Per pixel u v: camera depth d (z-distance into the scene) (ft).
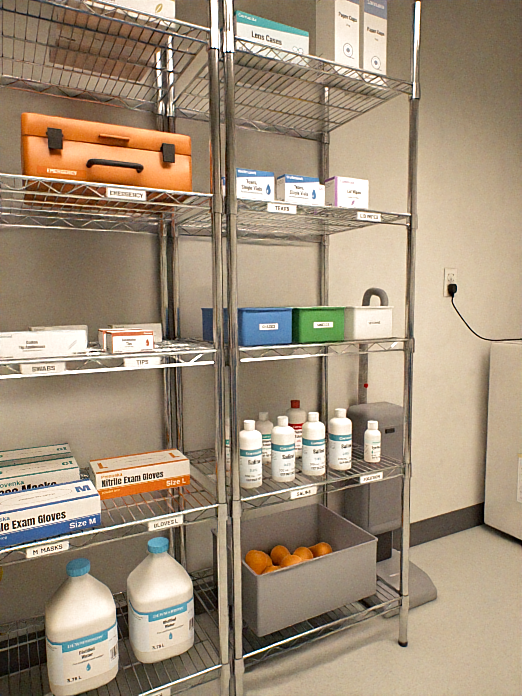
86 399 4.606
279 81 4.219
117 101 4.510
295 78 4.114
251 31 3.751
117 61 3.788
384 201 6.045
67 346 3.241
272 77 4.143
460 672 4.453
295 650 4.756
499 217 7.034
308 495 4.117
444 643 4.833
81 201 3.716
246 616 4.342
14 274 4.241
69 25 3.297
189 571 5.248
